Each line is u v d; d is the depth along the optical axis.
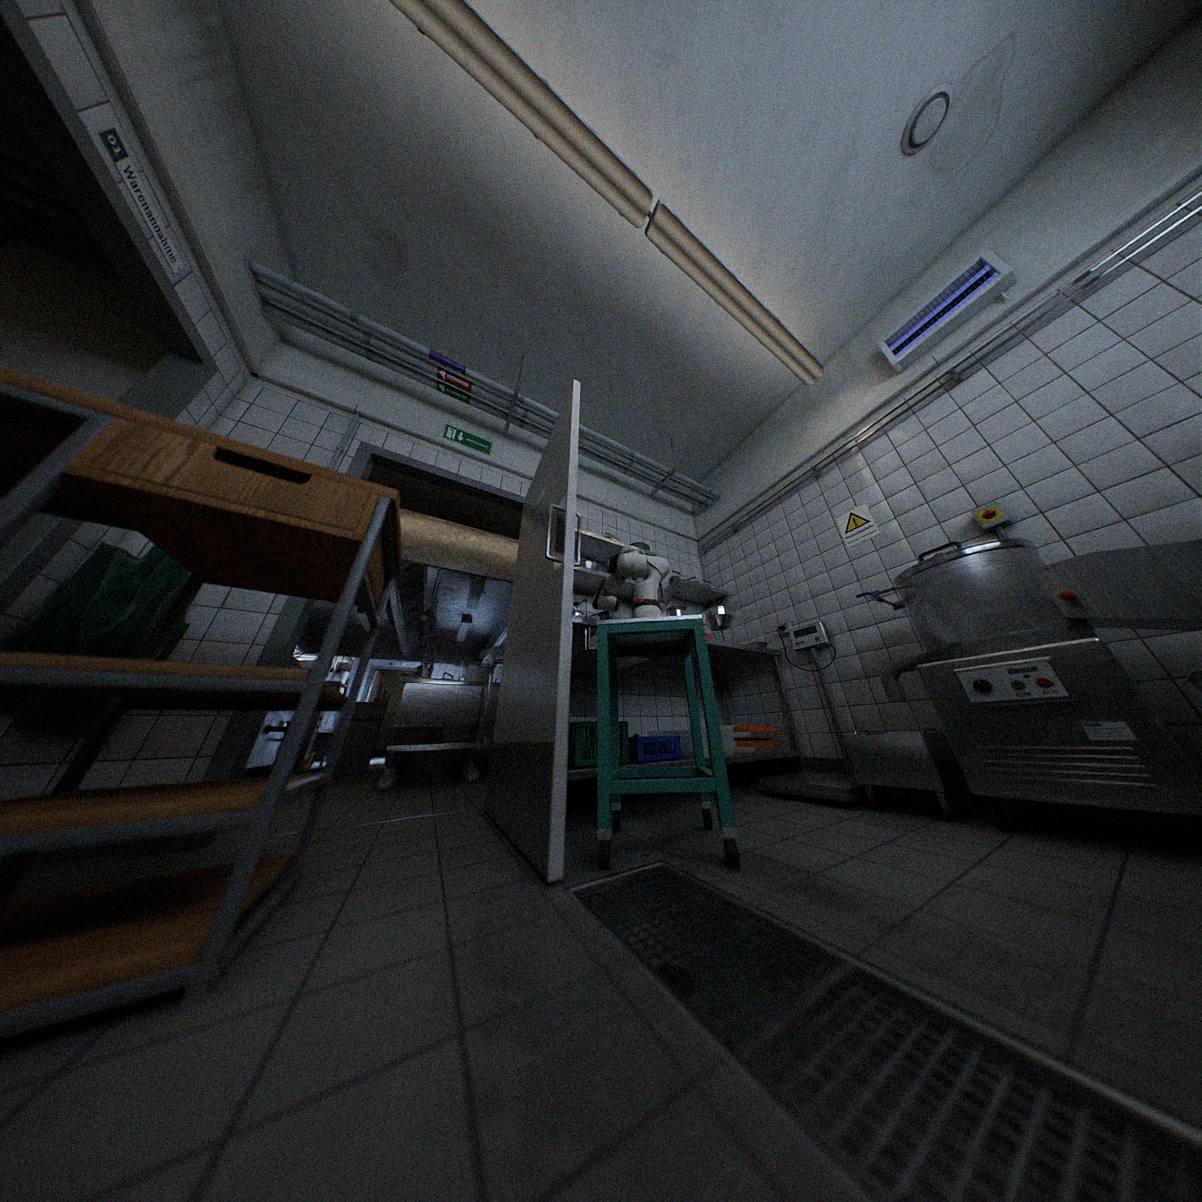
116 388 1.461
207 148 1.299
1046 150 1.599
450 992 0.435
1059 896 0.621
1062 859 0.786
